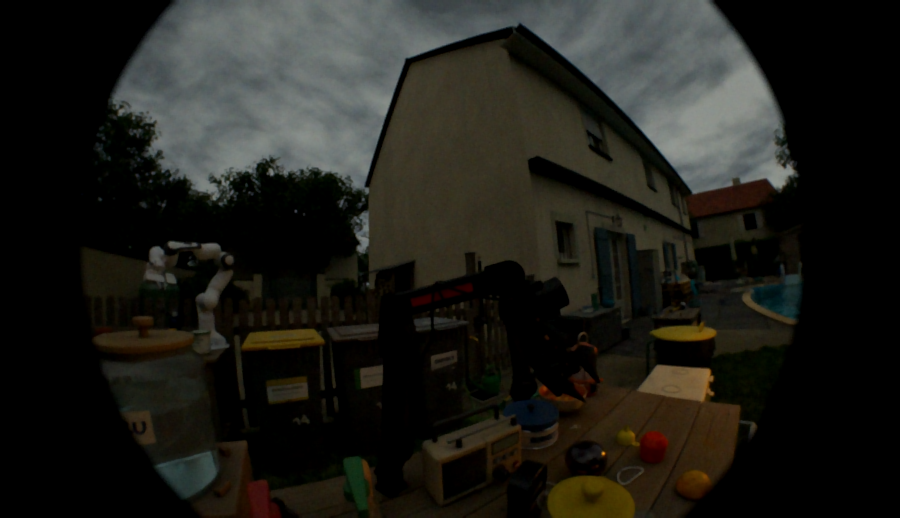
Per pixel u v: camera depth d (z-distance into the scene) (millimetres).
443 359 1930
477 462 463
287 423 1299
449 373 1947
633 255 5935
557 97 5093
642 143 7663
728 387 1584
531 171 4044
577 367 596
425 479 465
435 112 6650
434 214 6498
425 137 7077
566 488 251
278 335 1522
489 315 3137
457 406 1955
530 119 4306
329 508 392
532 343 459
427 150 6943
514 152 4276
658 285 5892
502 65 4493
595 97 5598
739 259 10585
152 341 246
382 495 447
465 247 5381
